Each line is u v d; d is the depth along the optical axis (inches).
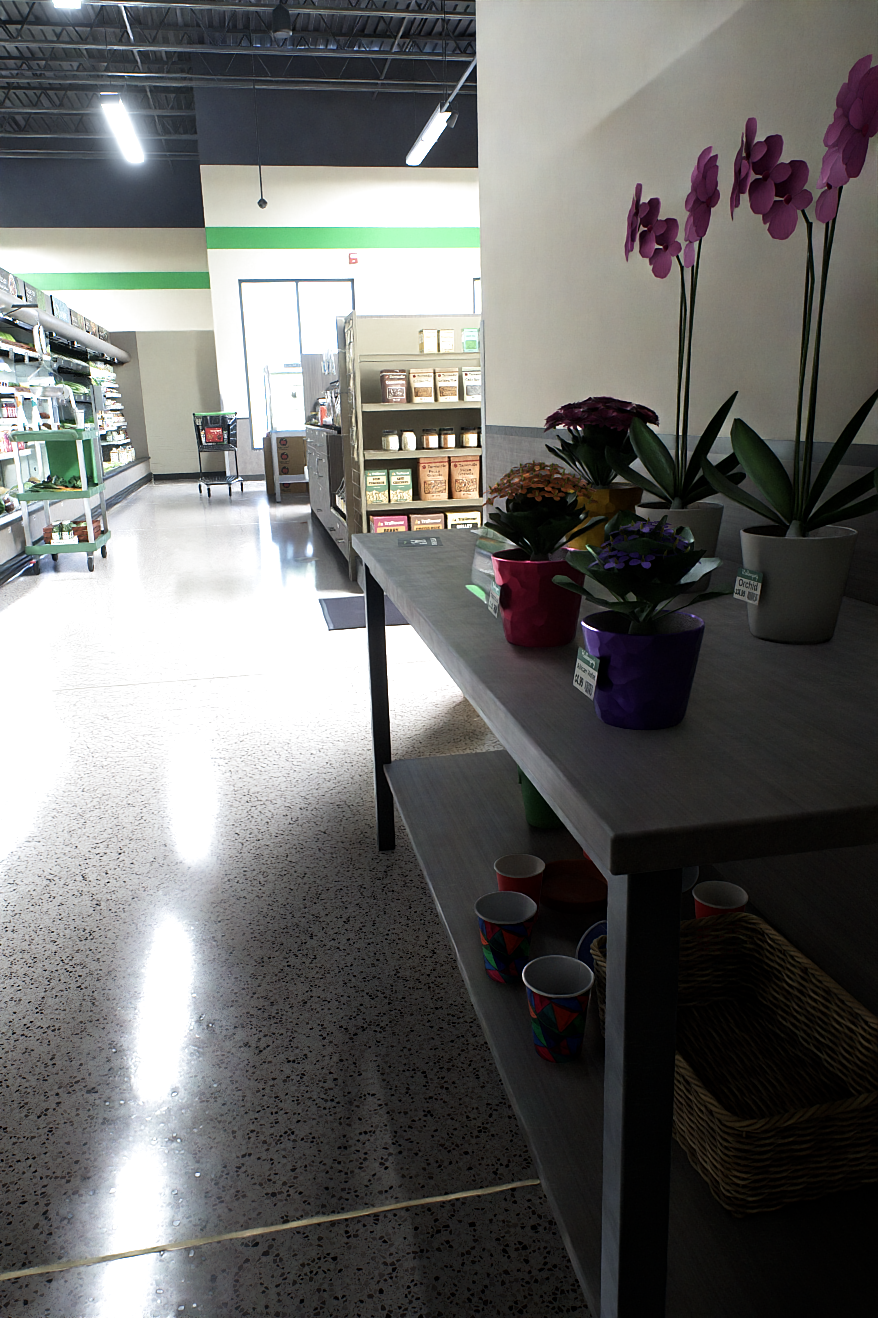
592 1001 51.78
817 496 41.16
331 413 209.52
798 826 24.94
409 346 220.43
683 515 51.63
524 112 105.04
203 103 521.94
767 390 60.63
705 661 39.57
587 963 53.15
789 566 40.61
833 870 57.36
